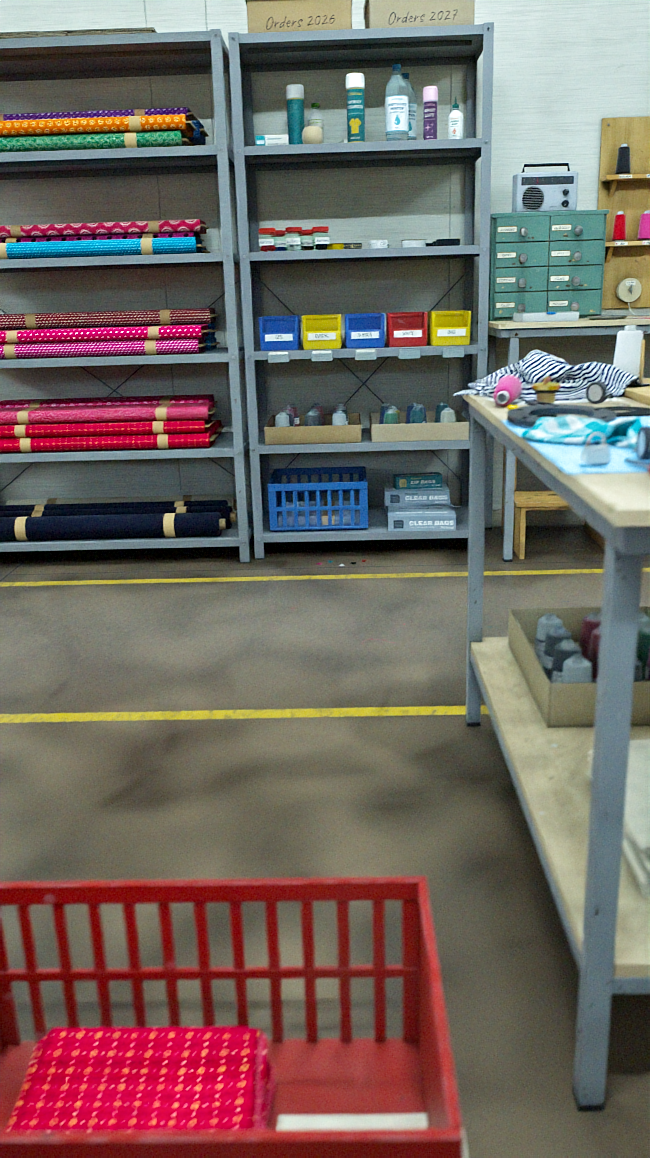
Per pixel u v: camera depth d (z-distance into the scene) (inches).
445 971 57.26
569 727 69.37
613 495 39.03
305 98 146.57
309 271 154.00
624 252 151.67
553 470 47.56
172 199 151.22
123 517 147.42
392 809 75.47
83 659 109.39
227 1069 45.90
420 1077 48.58
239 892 48.25
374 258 152.23
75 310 156.53
